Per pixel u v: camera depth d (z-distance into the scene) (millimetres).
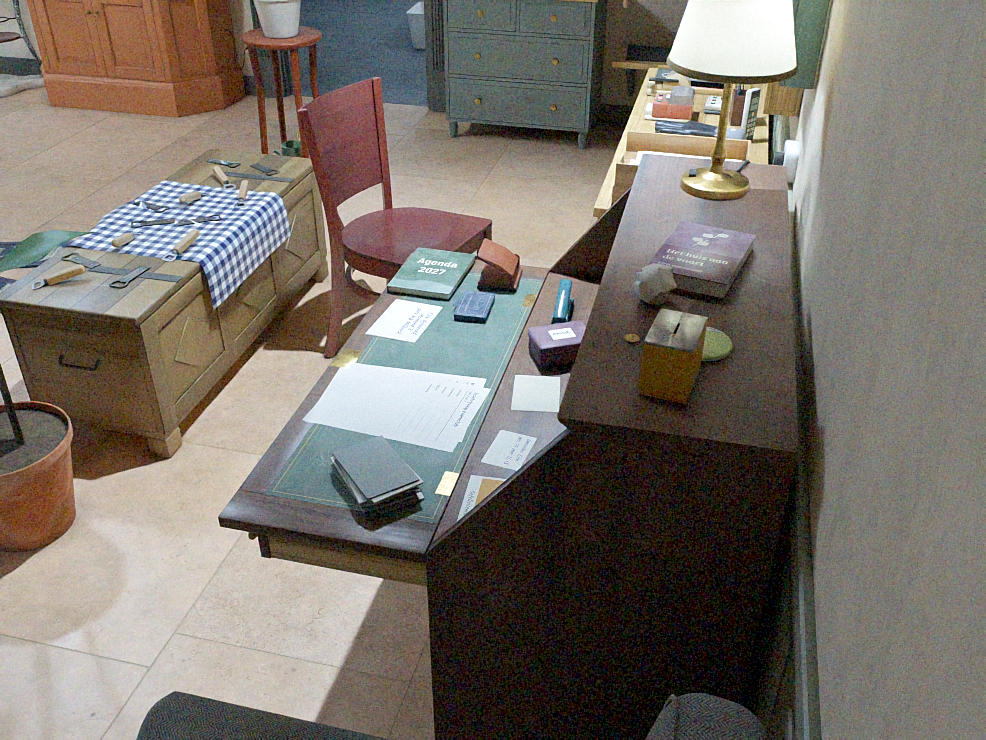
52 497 2455
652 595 1364
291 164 3537
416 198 4536
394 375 1850
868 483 873
